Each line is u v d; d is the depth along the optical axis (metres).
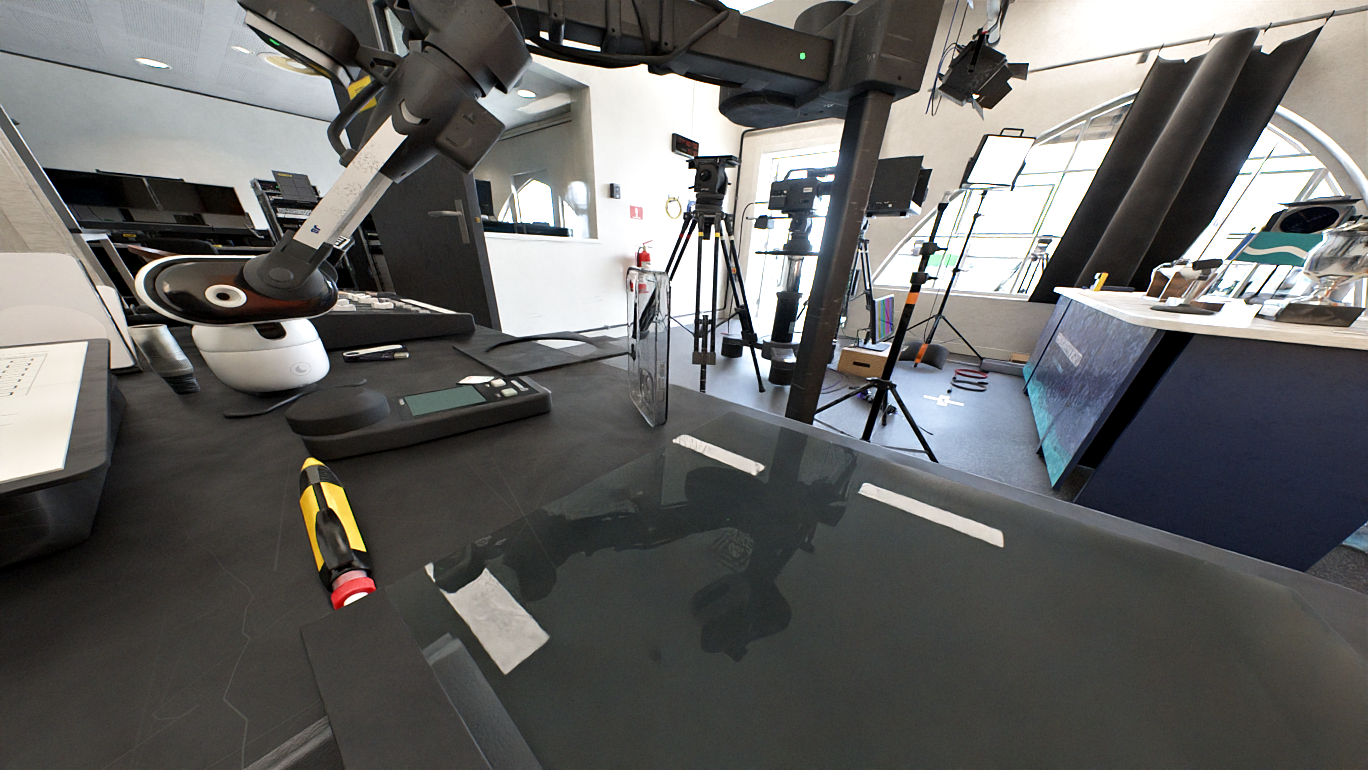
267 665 0.119
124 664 0.117
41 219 1.220
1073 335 1.739
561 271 2.764
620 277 3.222
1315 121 1.997
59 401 0.188
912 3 0.368
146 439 0.245
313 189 4.749
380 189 0.317
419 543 0.169
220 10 3.103
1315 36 1.874
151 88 4.660
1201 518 1.038
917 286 1.131
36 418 0.170
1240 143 2.113
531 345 0.518
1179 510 1.060
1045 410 1.683
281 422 0.275
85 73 4.320
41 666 0.116
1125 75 2.314
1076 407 1.324
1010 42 2.552
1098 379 1.233
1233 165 2.134
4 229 1.188
